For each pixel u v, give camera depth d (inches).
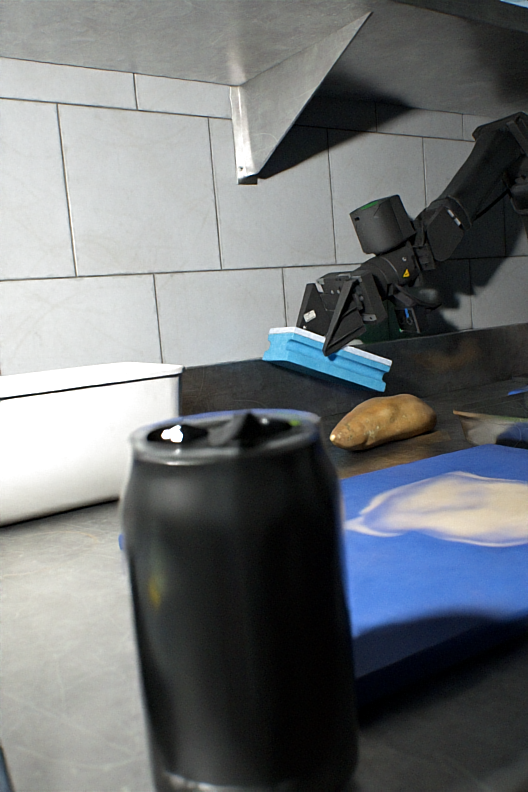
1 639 15.73
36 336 32.85
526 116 42.15
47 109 32.59
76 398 25.00
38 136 32.43
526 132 42.23
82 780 10.71
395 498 22.14
